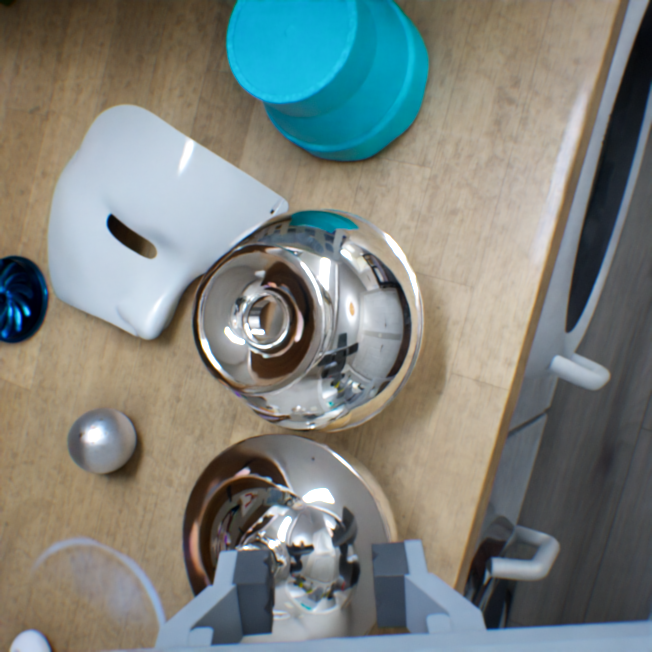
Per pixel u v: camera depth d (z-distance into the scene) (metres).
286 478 0.392
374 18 0.396
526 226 0.416
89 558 0.528
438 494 0.431
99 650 0.523
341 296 0.356
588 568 1.339
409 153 0.444
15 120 0.568
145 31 0.523
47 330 0.550
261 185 0.461
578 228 0.695
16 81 0.569
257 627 0.211
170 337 0.507
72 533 0.535
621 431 1.324
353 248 0.365
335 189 0.462
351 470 0.381
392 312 0.363
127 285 0.488
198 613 0.195
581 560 1.344
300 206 0.471
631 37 0.674
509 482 1.113
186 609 0.197
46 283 0.550
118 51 0.532
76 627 0.531
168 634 0.188
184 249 0.469
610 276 1.339
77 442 0.482
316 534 0.377
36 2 0.564
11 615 0.555
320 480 0.386
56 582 0.540
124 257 0.483
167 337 0.508
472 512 0.423
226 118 0.495
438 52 0.439
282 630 0.391
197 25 0.506
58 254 0.506
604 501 1.332
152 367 0.512
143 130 0.465
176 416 0.503
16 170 0.567
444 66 0.437
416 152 0.442
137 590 0.511
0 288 0.555
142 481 0.513
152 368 0.512
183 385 0.502
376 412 0.393
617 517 1.323
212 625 0.198
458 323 0.429
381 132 0.428
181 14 0.511
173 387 0.505
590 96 0.404
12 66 0.571
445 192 0.434
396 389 0.387
